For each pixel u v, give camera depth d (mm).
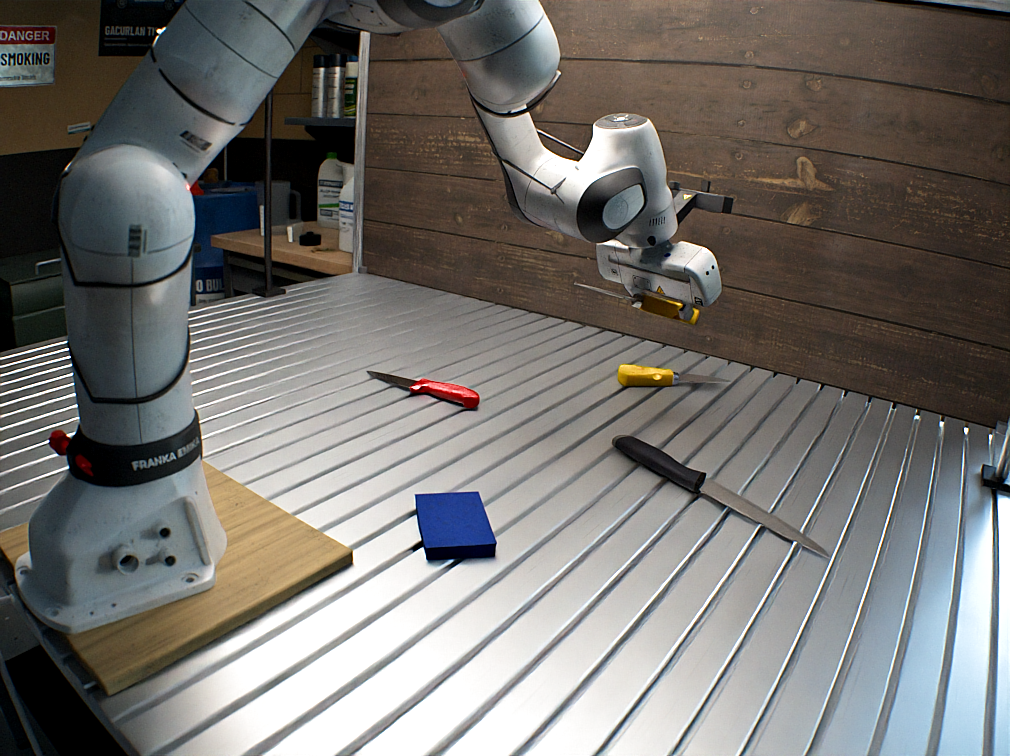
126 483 549
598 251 1071
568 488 864
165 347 549
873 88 1110
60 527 526
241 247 2320
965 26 988
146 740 431
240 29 507
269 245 1606
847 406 1184
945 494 877
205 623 549
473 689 533
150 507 563
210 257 2708
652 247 1015
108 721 444
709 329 1398
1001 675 531
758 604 654
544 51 710
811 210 1229
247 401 1042
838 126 1163
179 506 582
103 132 529
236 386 1094
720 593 690
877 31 1079
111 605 537
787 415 1130
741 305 1348
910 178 1112
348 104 2396
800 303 1280
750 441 1025
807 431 1070
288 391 1093
